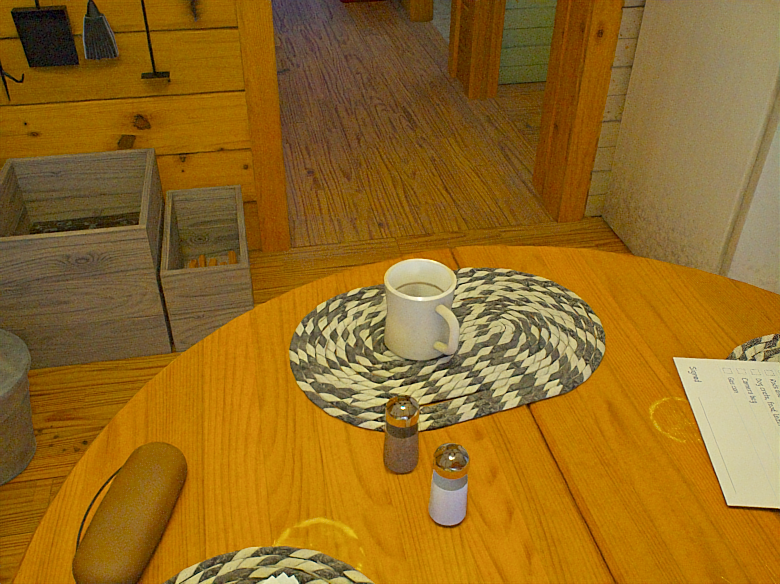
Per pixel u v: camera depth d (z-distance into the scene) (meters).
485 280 1.029
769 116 1.734
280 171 2.286
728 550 0.693
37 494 1.654
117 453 0.781
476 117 3.344
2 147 2.095
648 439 0.803
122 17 1.962
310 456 0.780
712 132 1.924
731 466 0.765
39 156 2.106
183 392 0.855
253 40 2.044
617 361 0.905
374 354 0.906
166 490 0.703
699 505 0.734
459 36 3.617
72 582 0.661
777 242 1.832
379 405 0.836
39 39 1.924
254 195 2.335
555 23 2.481
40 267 1.810
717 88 1.884
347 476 0.759
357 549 0.691
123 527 0.662
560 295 1.004
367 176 2.881
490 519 0.719
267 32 2.039
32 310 1.874
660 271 1.060
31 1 1.898
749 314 0.982
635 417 0.830
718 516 0.724
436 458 0.673
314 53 4.018
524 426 0.817
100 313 1.919
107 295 1.892
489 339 0.929
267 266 2.380
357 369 0.881
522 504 0.733
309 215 2.639
